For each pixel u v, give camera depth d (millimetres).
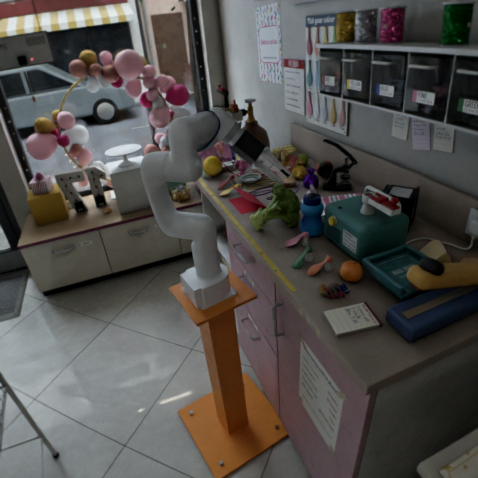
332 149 1602
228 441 1473
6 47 2163
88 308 2337
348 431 847
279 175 1647
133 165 2422
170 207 1056
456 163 1037
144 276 2601
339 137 1565
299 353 1039
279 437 1468
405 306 781
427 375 769
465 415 1006
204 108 2875
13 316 2313
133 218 2401
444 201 1090
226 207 1406
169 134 886
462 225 1046
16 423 1618
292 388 1187
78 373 1869
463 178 1027
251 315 1463
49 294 2498
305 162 1700
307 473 1338
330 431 957
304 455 1251
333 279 962
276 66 1926
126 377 1826
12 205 2574
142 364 1895
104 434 1552
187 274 1148
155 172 930
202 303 1110
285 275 998
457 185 1053
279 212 1206
